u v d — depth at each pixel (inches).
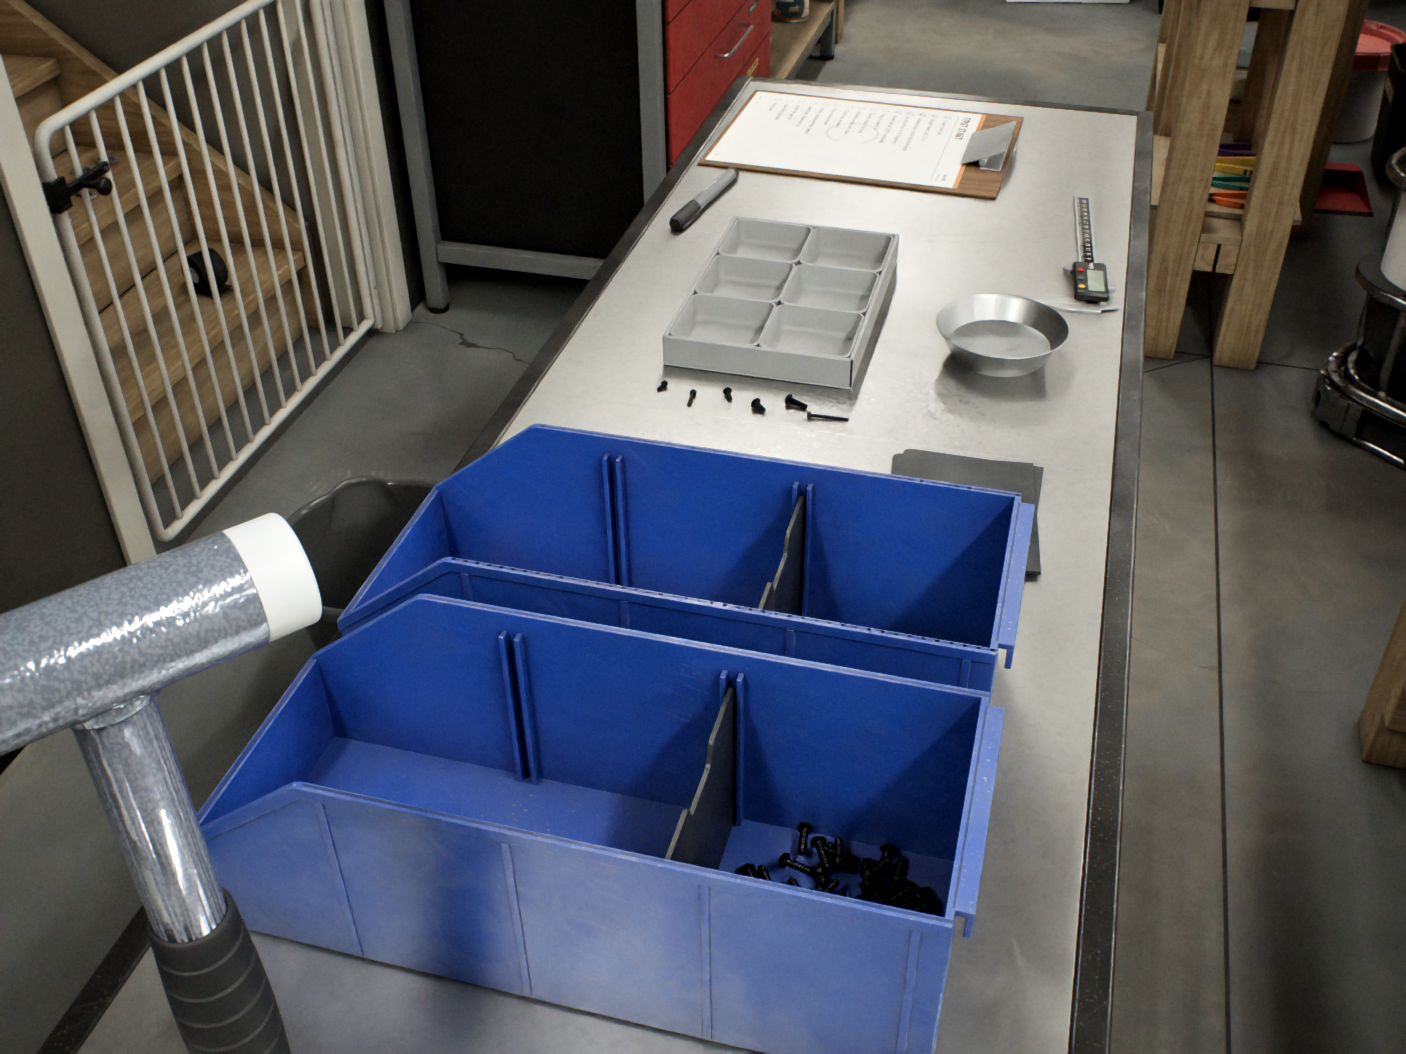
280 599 17.55
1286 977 70.95
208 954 20.03
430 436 111.21
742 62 131.96
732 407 44.15
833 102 64.58
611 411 44.03
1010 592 29.12
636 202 117.27
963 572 33.46
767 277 50.23
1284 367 118.50
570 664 29.14
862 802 29.29
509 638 29.16
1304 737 84.28
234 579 17.26
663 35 108.08
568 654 28.97
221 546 17.47
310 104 112.81
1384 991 70.20
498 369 119.30
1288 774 81.92
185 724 86.01
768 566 34.95
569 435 34.15
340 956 28.04
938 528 32.89
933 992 23.70
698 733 29.35
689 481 34.02
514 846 24.36
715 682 28.33
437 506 36.44
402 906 26.43
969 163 58.93
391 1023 26.82
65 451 84.28
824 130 61.88
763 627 28.89
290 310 121.93
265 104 114.78
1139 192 56.76
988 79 173.96
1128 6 197.03
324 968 27.82
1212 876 76.09
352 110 112.13
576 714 30.01
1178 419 112.22
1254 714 85.87
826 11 172.41
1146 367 118.66
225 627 17.23
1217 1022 68.95
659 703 29.13
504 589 30.22
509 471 35.35
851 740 28.29
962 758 27.77
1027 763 32.04
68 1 113.85
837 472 32.71
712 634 29.39
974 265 51.76
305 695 30.98
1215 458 107.79
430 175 120.09
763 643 29.16
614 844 30.08
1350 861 76.78
